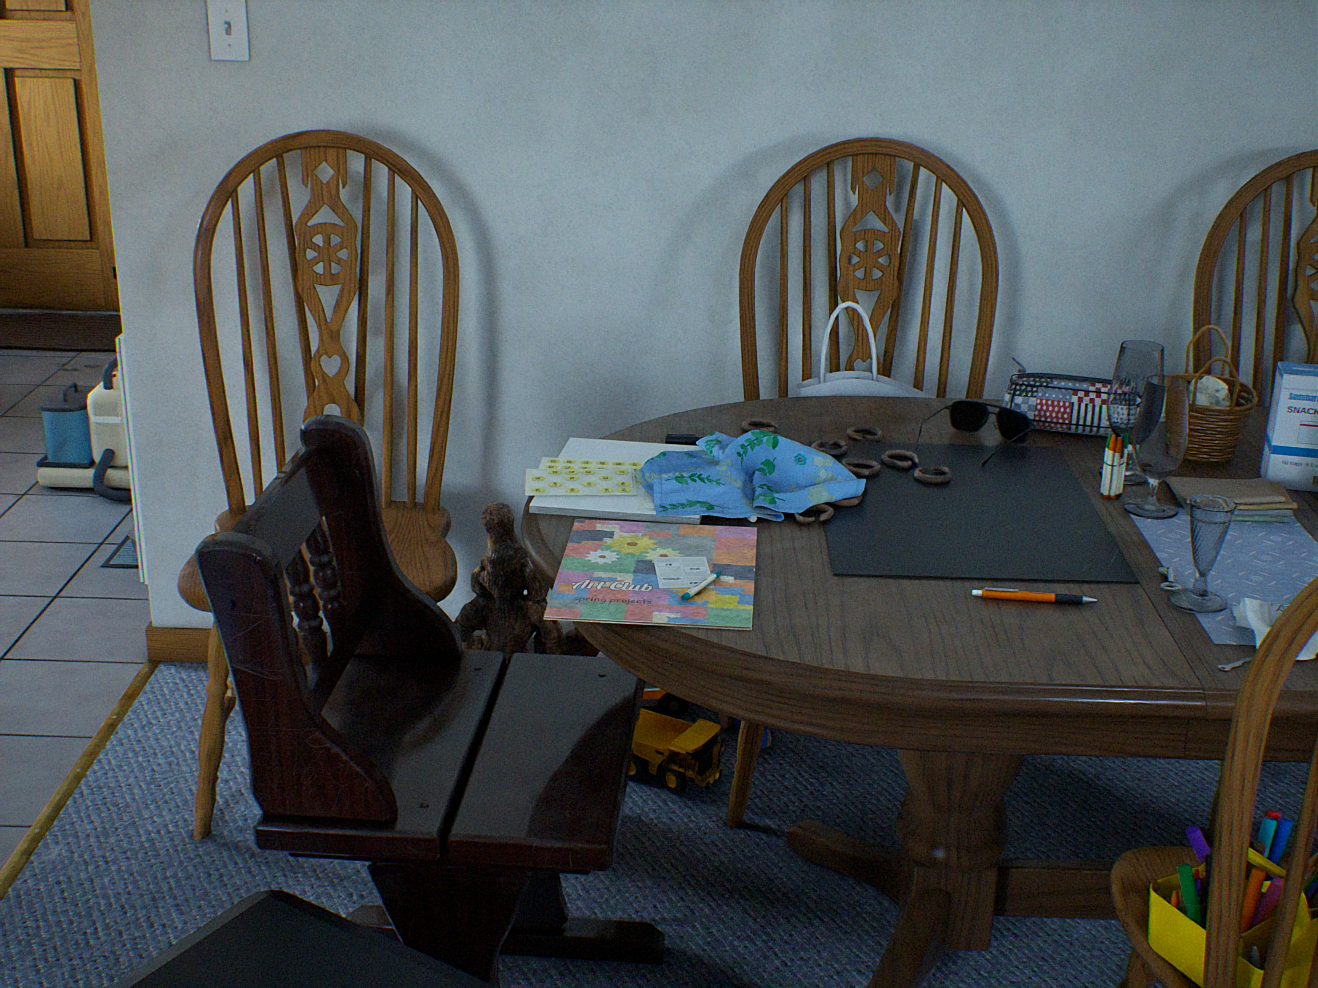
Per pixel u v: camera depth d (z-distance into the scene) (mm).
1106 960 2541
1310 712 1755
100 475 4225
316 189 2901
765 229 3067
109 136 3033
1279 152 2993
